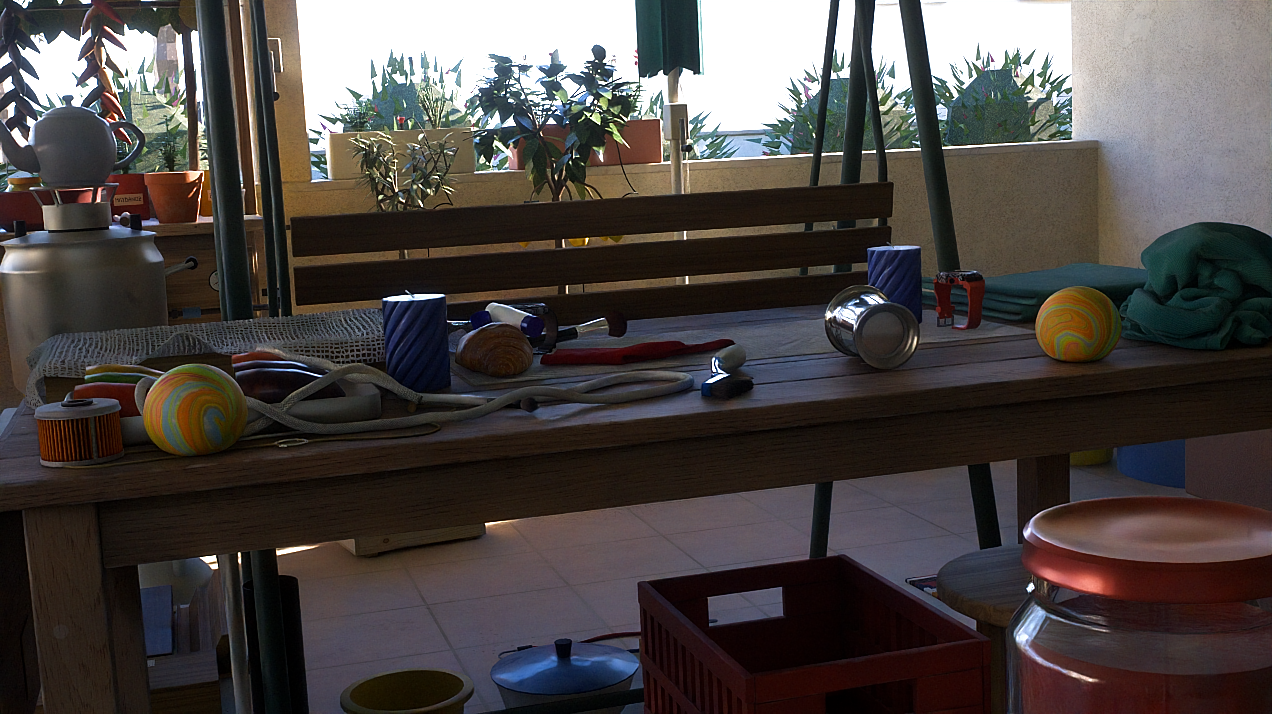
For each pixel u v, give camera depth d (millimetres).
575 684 2574
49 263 2089
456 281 2466
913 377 1599
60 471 1323
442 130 4686
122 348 1894
